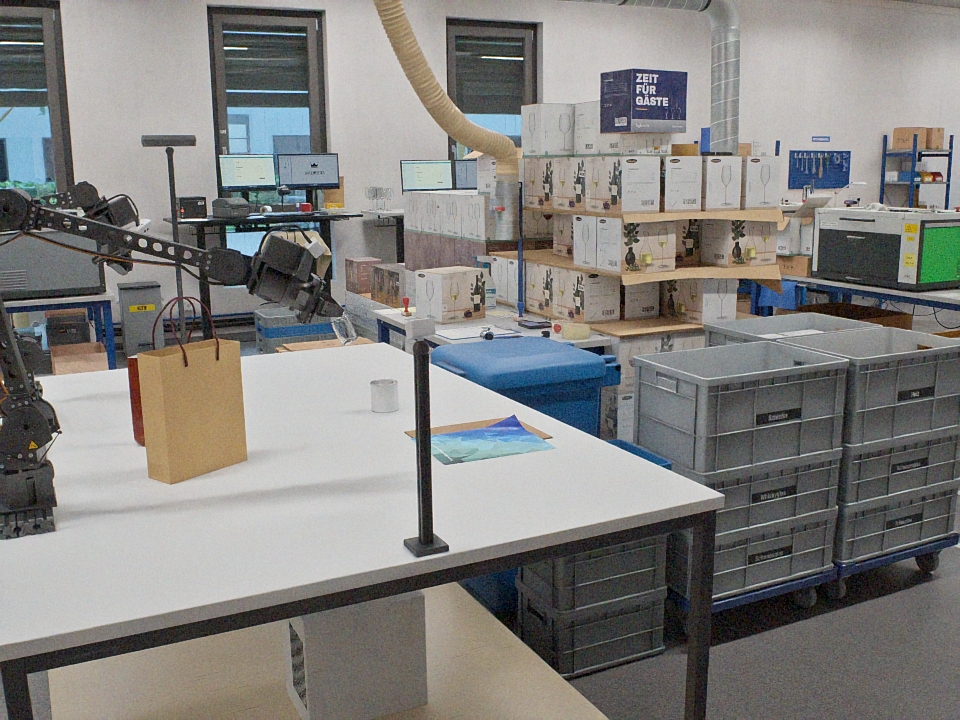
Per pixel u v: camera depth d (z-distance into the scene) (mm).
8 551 1579
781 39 10634
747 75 10519
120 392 2729
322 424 2362
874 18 11182
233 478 1954
